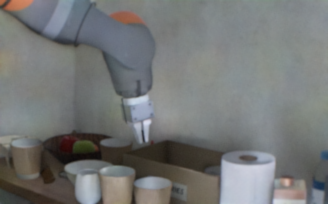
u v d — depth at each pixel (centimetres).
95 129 281.1
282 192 174.5
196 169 233.2
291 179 175.5
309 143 213.9
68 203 224.0
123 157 225.4
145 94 196.8
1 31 256.6
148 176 220.4
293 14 207.8
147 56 187.6
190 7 233.9
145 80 193.3
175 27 240.3
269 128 222.9
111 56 189.6
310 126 212.3
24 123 272.3
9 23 257.9
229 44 226.3
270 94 219.7
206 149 228.6
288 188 174.9
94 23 183.0
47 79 274.3
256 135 227.0
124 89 193.7
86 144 252.3
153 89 254.1
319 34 203.4
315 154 213.3
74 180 230.0
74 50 279.2
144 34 186.1
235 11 221.8
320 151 211.9
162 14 243.1
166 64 247.0
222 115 234.8
